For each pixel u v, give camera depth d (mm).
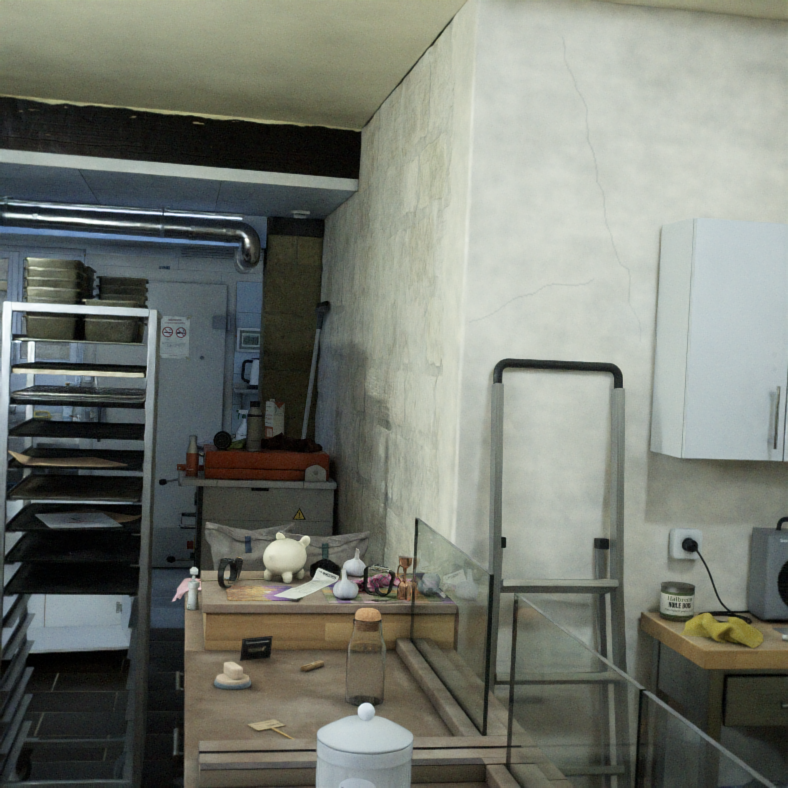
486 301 3239
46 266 3616
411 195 4042
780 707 2986
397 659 2707
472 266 3230
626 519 3341
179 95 4760
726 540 3399
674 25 3303
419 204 3899
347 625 2772
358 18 3538
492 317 3244
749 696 2970
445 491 3349
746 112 3351
